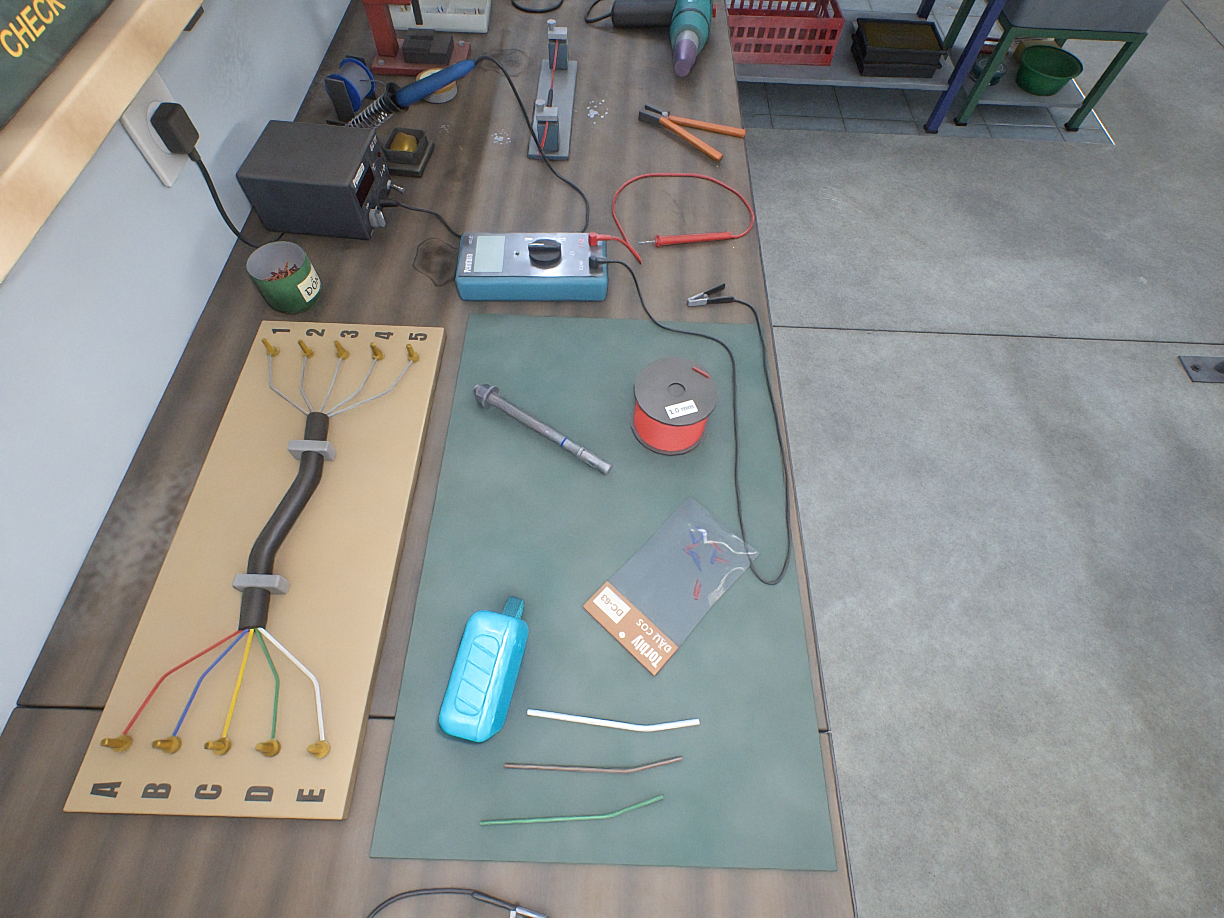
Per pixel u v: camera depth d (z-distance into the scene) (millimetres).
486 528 589
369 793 478
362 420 632
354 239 787
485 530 588
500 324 719
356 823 468
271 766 473
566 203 834
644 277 768
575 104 951
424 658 528
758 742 502
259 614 513
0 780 475
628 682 523
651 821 472
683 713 512
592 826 469
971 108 2370
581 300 738
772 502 613
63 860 451
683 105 959
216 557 554
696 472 627
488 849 460
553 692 517
